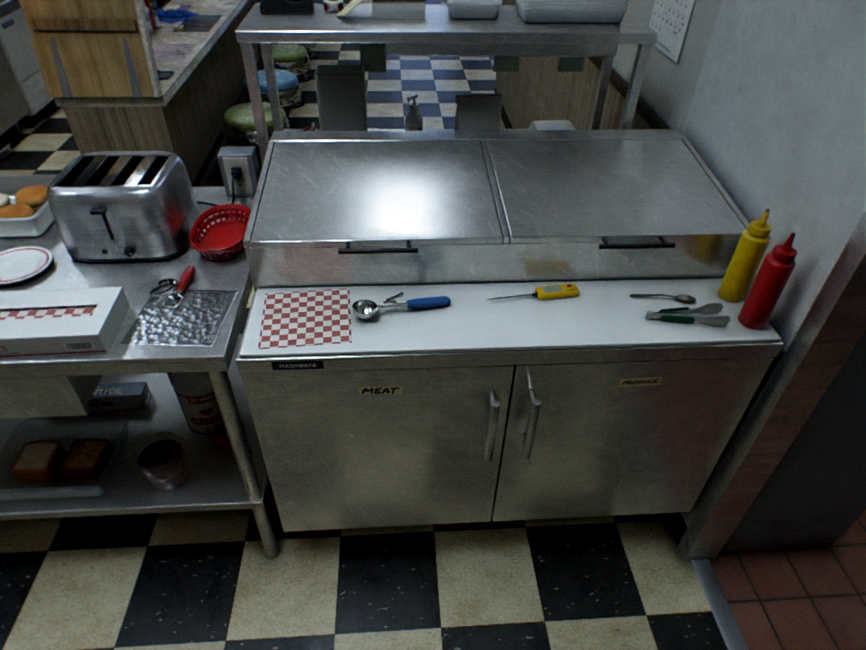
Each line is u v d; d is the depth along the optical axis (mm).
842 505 1742
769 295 1274
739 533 1809
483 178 1551
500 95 1908
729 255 1455
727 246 1437
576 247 1409
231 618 1697
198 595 1746
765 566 1854
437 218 1420
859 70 1115
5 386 1253
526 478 1601
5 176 1693
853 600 1776
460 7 1659
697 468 1625
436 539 1900
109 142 2923
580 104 2748
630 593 1778
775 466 1554
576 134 1738
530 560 1852
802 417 1425
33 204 1634
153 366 1239
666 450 1561
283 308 1360
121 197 1378
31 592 1742
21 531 1891
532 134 1731
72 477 1661
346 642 1654
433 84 5307
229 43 4477
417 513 1677
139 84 2725
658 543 1906
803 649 1666
